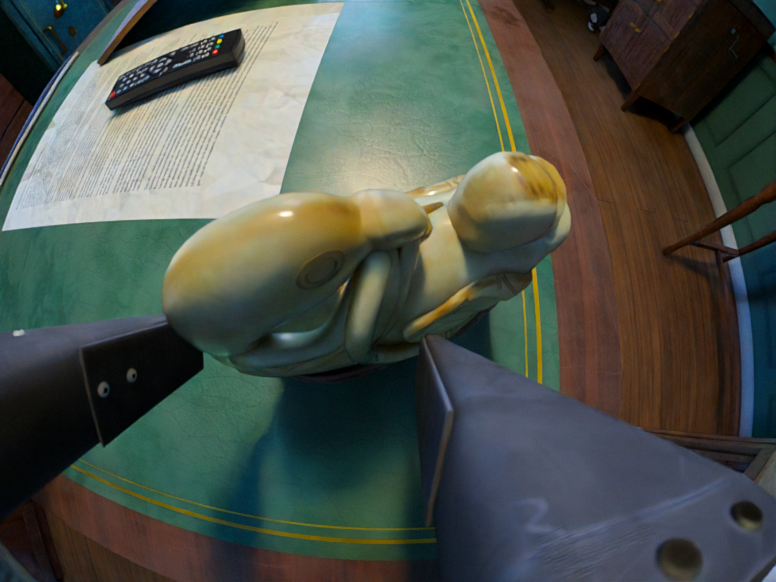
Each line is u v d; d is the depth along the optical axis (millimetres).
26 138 228
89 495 145
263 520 153
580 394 175
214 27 255
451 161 208
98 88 239
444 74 230
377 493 160
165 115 219
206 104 220
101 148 213
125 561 694
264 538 150
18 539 419
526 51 249
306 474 162
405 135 212
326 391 173
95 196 200
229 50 211
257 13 259
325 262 55
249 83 225
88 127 222
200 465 159
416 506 159
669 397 901
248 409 169
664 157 1176
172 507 150
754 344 856
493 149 212
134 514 146
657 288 1000
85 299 180
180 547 144
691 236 857
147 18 281
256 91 223
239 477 159
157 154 208
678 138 1233
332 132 212
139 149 210
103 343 54
